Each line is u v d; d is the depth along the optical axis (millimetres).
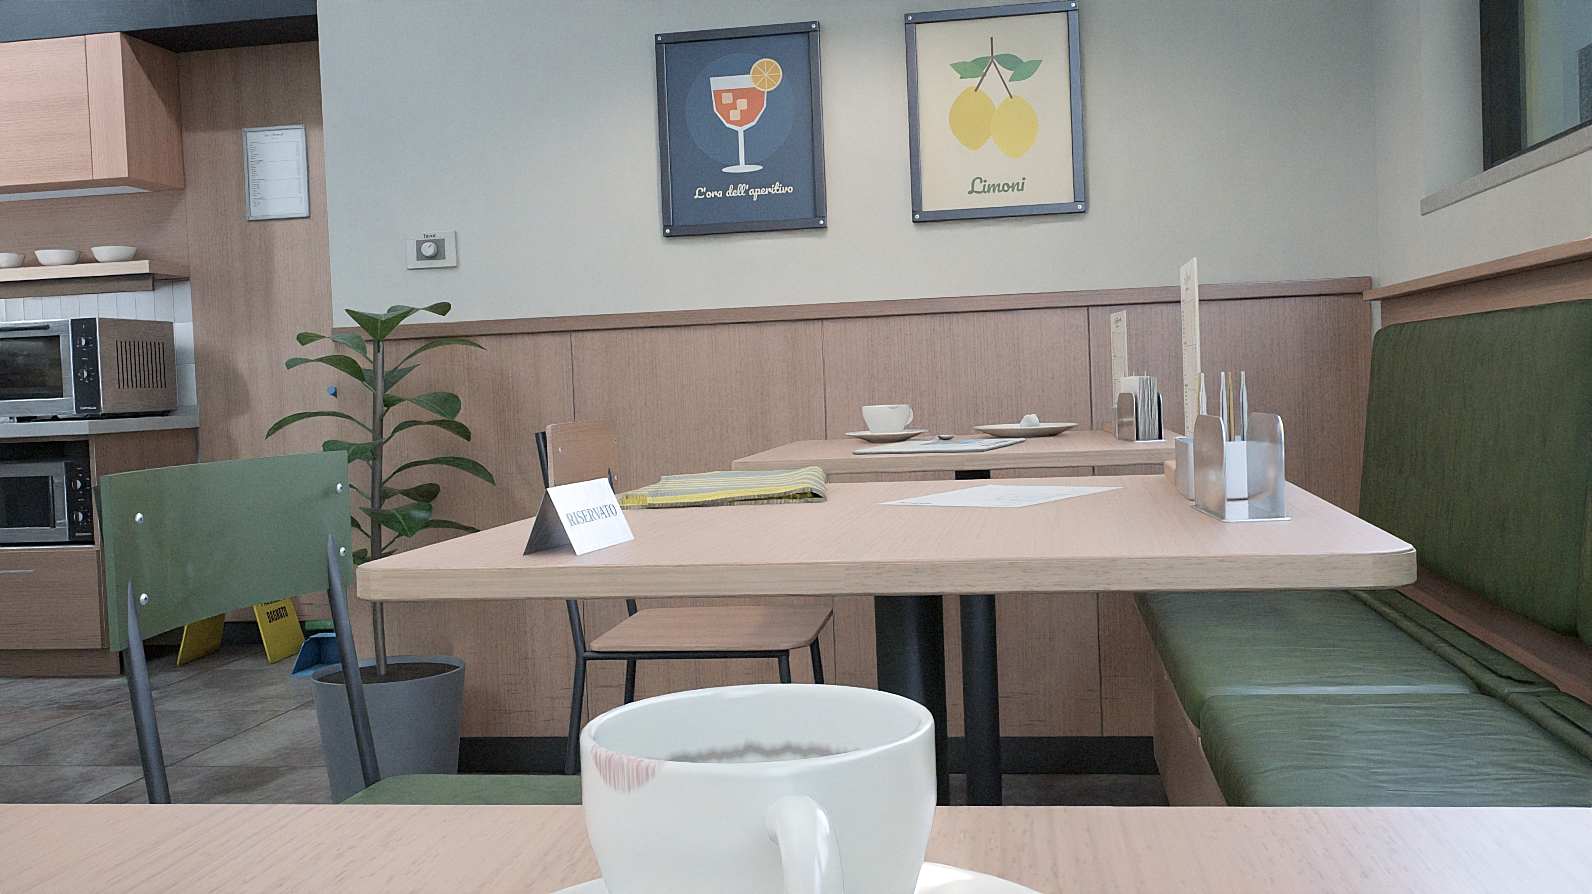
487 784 1570
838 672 3236
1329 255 3038
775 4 3205
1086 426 3126
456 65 3330
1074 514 1184
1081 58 3103
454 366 3353
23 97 4994
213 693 4427
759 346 3235
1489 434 2118
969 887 290
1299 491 1309
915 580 935
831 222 3205
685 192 3247
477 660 3373
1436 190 2651
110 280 5081
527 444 3332
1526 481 1948
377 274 3382
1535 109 2619
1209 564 900
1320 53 3025
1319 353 3042
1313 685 1867
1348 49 3015
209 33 5002
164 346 5160
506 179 3322
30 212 5380
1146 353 3100
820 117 3179
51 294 5120
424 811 412
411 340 3367
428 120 3346
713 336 3251
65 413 4851
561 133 3296
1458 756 1487
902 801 231
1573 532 1798
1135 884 330
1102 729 3154
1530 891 316
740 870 221
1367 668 1929
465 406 3353
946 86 3144
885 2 3166
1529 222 2108
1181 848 354
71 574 4728
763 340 3233
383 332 3035
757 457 2299
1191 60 3067
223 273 5258
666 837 224
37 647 4759
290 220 5208
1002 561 925
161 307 5312
